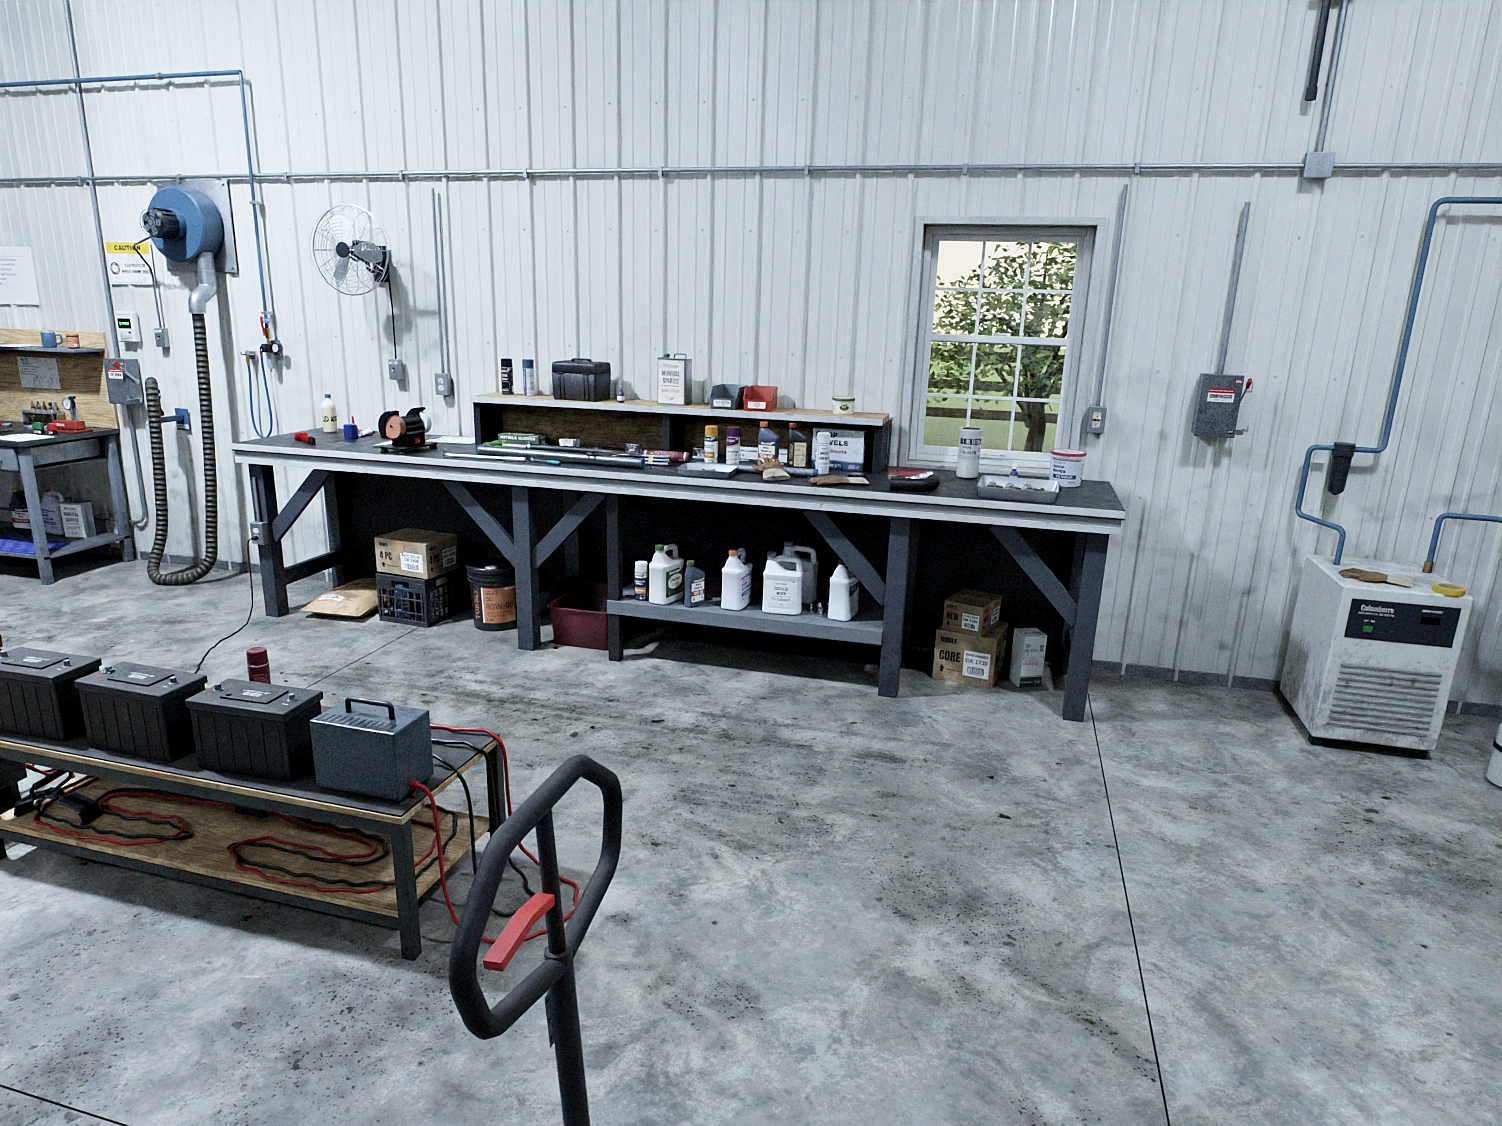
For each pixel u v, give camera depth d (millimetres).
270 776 2706
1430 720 3976
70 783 3247
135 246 5854
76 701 2917
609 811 1295
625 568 5511
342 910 2696
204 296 5605
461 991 939
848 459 4774
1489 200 3917
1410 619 3892
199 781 2710
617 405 4974
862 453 4744
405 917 2633
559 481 4679
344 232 5156
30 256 6091
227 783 2688
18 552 5949
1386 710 4008
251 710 2650
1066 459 4459
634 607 4793
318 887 2722
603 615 4991
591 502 4737
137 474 6296
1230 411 4361
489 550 5726
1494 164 3919
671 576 4761
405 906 2622
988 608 4668
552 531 4839
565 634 5096
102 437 6248
